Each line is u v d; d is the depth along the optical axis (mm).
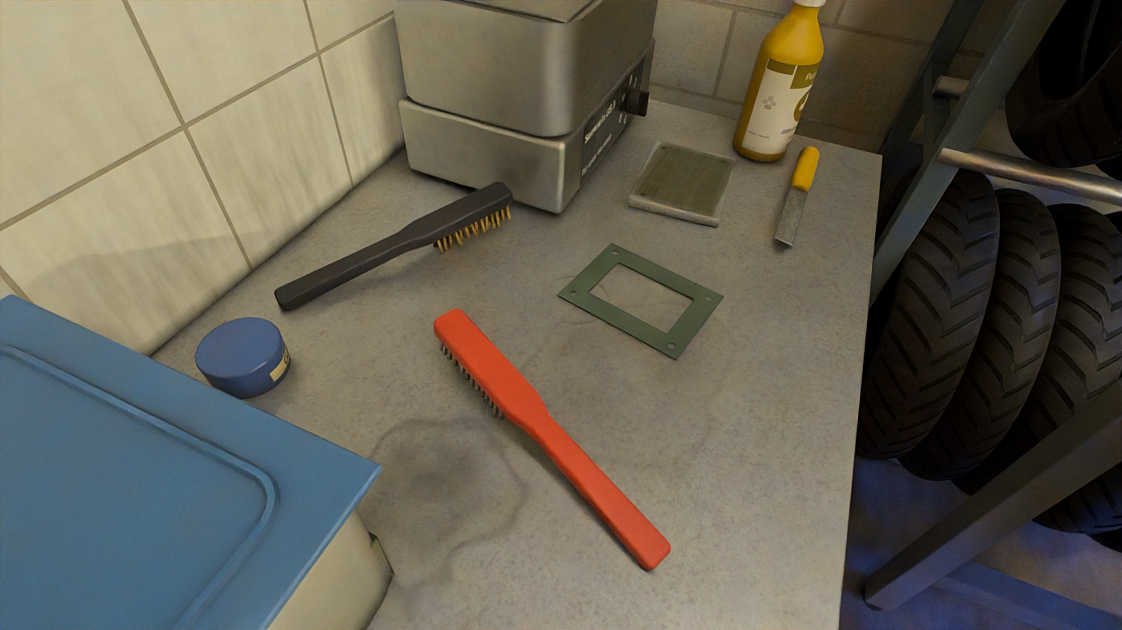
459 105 563
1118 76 596
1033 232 927
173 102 418
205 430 275
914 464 1094
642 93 686
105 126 381
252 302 515
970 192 949
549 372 476
